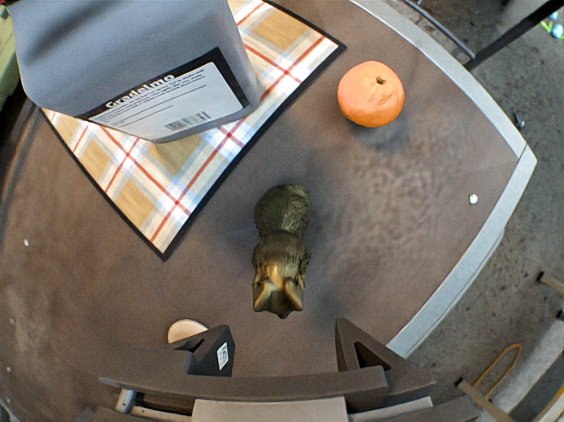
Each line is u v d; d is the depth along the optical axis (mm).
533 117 764
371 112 187
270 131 232
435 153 226
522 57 736
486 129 220
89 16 56
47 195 250
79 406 288
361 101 184
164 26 77
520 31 269
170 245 243
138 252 249
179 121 182
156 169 237
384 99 179
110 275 254
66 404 292
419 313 241
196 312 252
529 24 240
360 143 229
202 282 248
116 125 148
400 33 214
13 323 281
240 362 256
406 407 54
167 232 242
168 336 251
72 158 241
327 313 246
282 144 233
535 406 907
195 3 74
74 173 245
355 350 95
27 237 259
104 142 237
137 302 255
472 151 223
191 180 236
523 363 878
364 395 57
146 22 71
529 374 884
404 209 233
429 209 232
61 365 279
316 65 221
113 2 57
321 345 249
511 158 221
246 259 244
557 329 848
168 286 251
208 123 208
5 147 249
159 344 259
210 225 243
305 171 234
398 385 76
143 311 256
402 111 224
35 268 263
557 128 758
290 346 251
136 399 62
